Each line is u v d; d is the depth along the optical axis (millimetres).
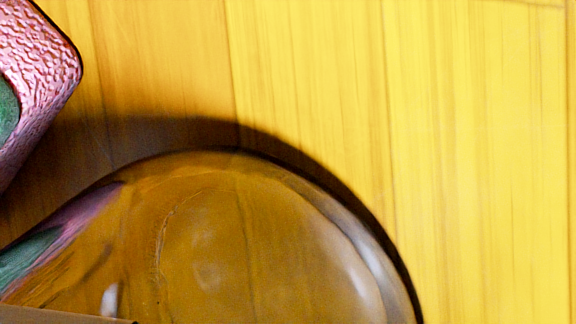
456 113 342
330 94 361
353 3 346
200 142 391
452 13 332
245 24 367
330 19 352
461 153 346
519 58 327
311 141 370
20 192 440
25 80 388
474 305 361
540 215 341
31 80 389
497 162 341
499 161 341
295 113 369
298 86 365
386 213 365
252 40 367
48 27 401
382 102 353
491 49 330
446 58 338
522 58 327
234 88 377
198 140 391
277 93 370
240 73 374
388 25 343
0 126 384
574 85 322
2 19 396
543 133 331
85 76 405
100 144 413
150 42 387
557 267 344
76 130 416
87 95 408
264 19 363
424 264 365
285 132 373
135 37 389
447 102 342
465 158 346
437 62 340
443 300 366
